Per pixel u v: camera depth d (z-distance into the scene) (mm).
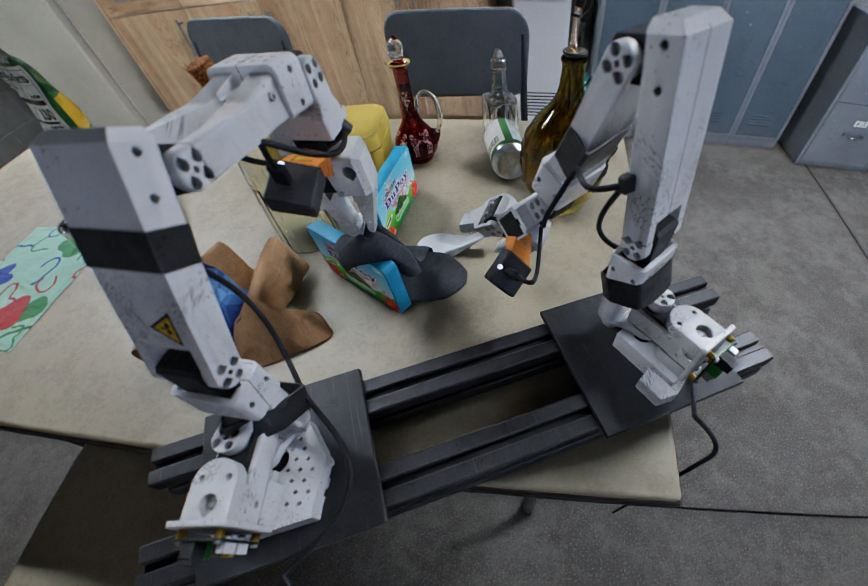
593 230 532
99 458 625
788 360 1264
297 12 1600
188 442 322
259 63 205
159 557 270
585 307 393
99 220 151
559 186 274
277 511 268
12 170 718
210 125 177
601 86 200
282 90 215
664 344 307
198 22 926
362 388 345
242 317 416
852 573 899
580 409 337
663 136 193
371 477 298
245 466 240
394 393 347
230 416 239
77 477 608
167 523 206
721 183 1859
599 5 1653
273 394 247
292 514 269
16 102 2136
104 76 1739
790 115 1890
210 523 206
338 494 291
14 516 997
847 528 960
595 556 948
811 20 1516
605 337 371
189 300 178
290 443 300
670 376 321
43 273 516
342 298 468
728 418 1150
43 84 465
